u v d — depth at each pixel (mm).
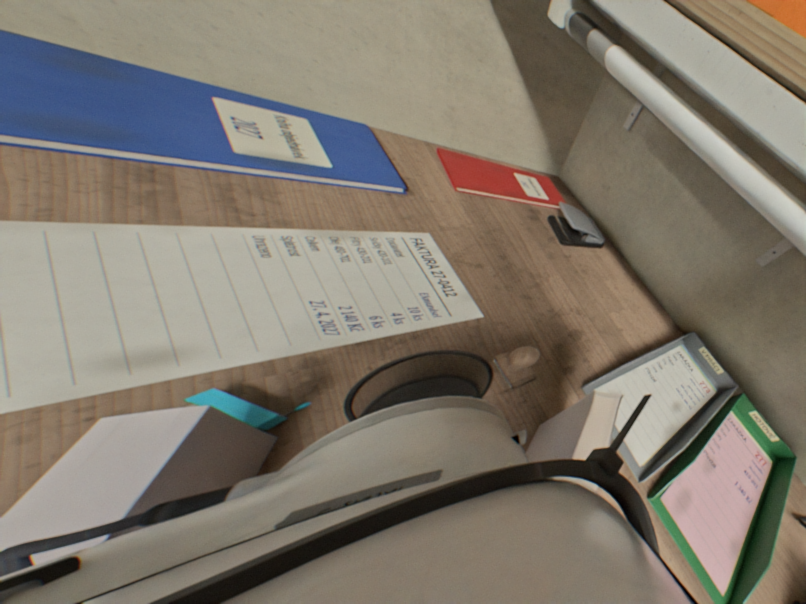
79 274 190
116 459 108
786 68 126
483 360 237
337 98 415
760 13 128
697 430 381
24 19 264
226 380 197
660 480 336
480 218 458
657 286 621
